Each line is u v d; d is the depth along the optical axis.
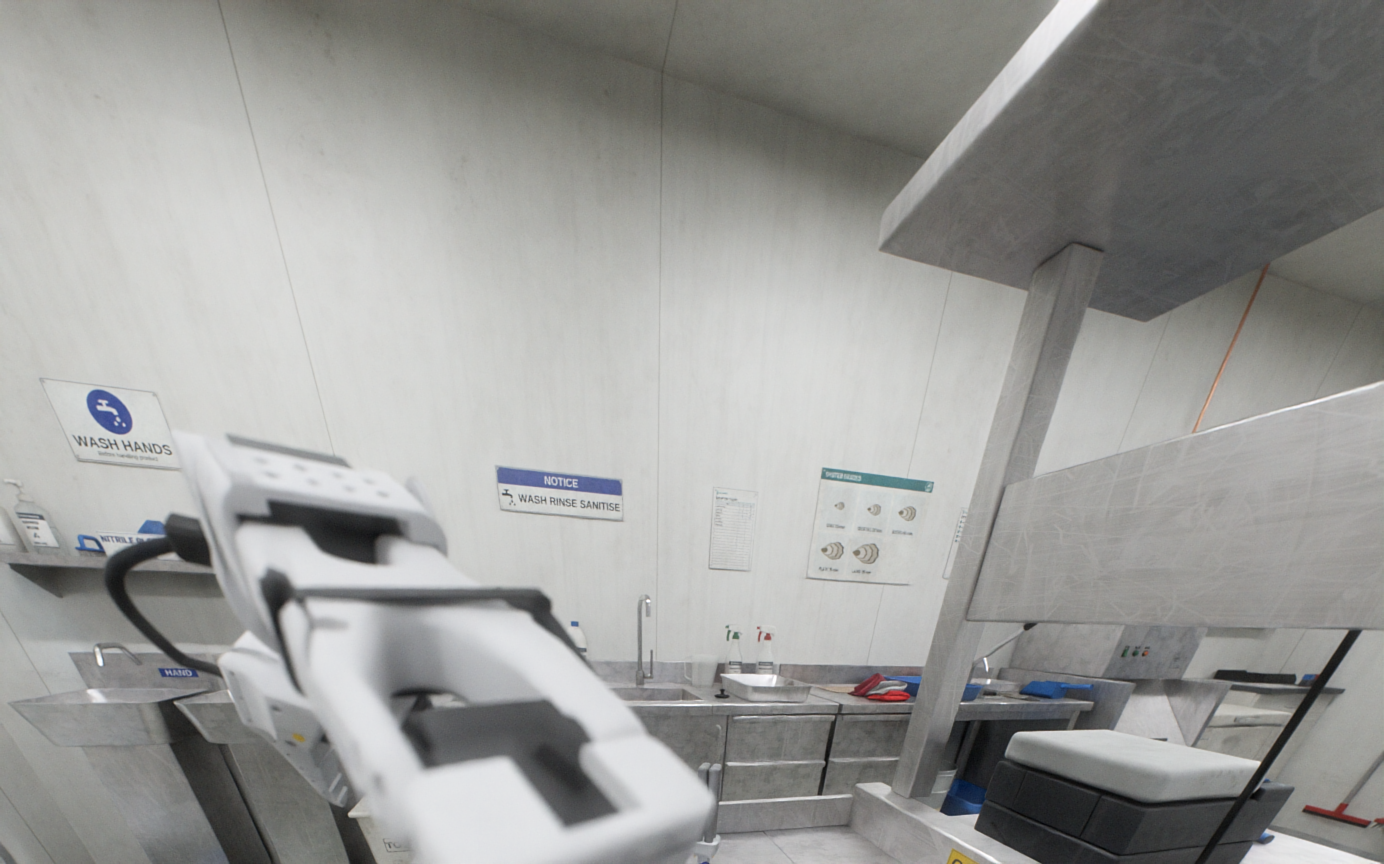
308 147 1.324
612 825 0.073
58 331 1.368
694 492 1.947
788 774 2.017
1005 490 0.483
